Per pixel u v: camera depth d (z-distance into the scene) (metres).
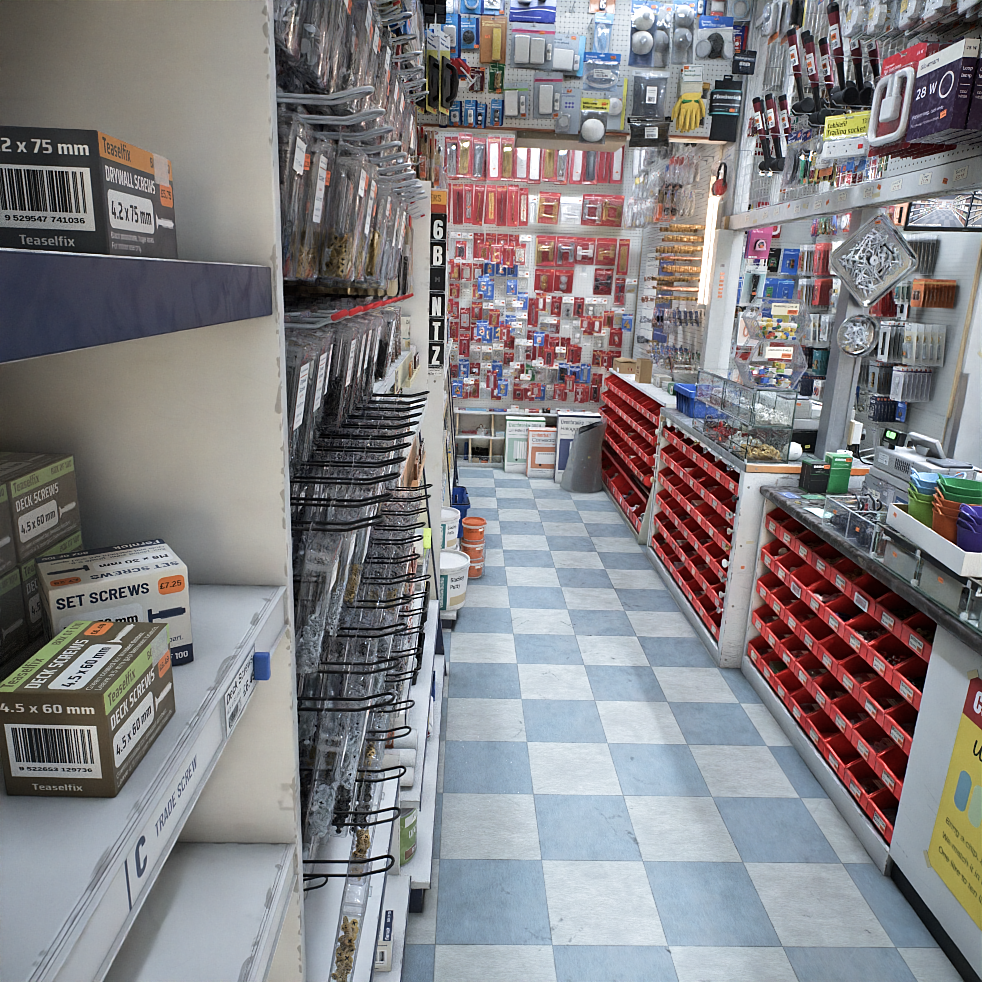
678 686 3.271
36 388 0.647
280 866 0.746
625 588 4.307
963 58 2.003
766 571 3.284
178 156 0.602
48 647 0.440
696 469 4.058
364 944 1.401
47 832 0.385
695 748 2.835
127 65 0.584
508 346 6.852
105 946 0.361
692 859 2.283
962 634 1.880
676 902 2.121
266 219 0.616
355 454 1.277
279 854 0.760
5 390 0.647
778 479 3.216
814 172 3.156
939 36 2.302
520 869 2.218
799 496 3.033
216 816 0.766
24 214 0.378
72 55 0.581
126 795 0.415
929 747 2.047
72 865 0.365
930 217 4.390
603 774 2.663
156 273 0.398
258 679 0.597
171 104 0.592
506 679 3.273
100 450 0.663
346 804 1.129
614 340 6.870
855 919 2.088
